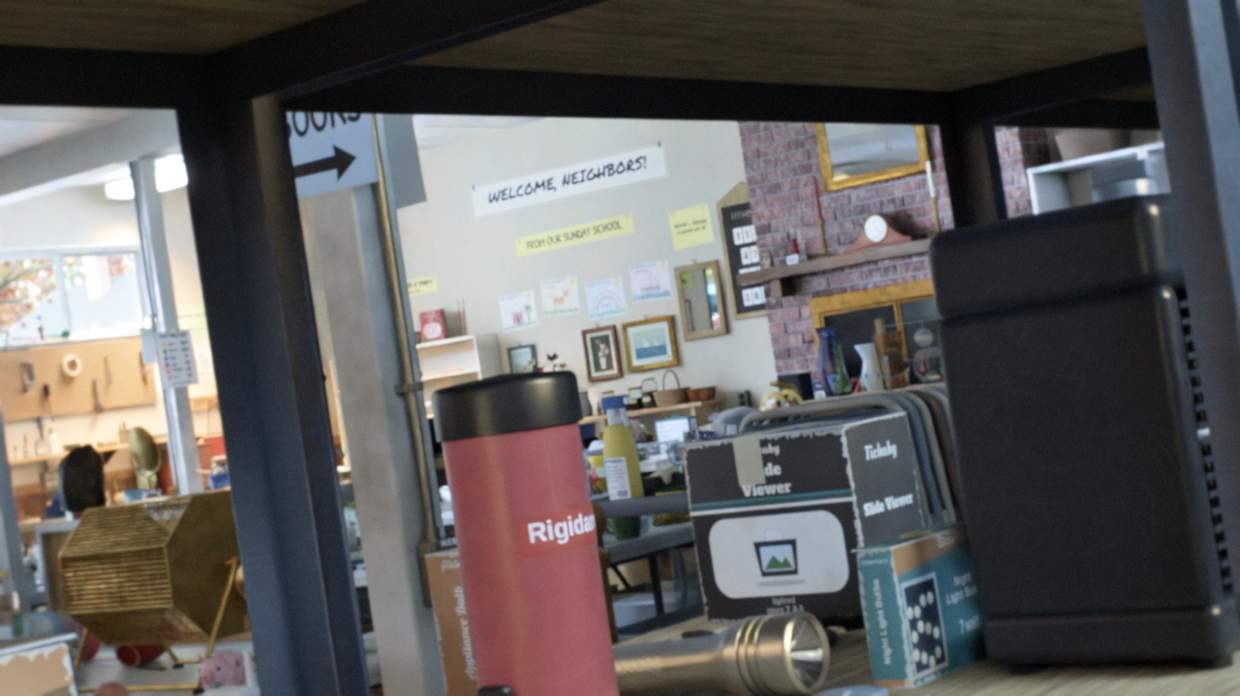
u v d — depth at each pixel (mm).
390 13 1049
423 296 12186
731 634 1051
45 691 591
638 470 4796
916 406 4306
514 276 11711
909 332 10048
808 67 1554
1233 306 778
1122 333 948
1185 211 787
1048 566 981
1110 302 951
